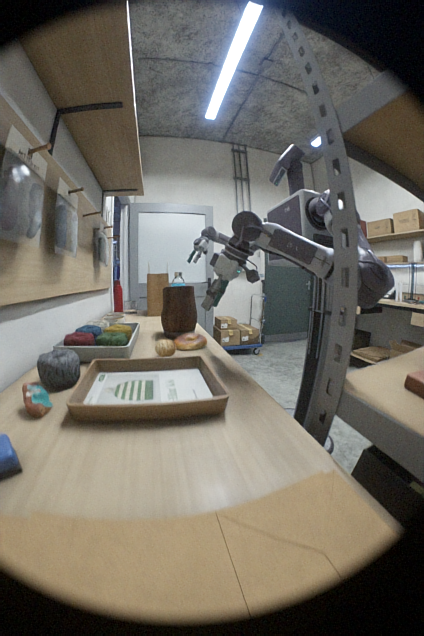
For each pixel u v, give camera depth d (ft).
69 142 1.701
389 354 5.537
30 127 0.993
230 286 9.934
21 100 0.783
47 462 0.537
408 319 5.192
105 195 3.603
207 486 0.507
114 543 0.222
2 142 0.733
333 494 0.278
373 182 5.909
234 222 1.405
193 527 0.266
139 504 0.436
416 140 0.435
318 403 0.807
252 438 0.719
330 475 0.331
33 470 0.485
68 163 1.797
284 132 7.314
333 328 0.753
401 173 0.718
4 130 0.711
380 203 5.855
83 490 0.457
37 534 0.200
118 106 1.372
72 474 0.512
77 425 0.778
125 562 0.188
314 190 9.834
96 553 0.196
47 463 0.533
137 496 0.464
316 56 2.927
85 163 2.305
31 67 0.708
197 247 3.677
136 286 7.871
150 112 6.619
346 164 0.560
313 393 2.611
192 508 0.427
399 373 0.689
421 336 4.602
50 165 1.354
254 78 4.485
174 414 0.852
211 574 0.171
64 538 0.209
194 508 0.427
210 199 9.232
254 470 0.553
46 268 1.535
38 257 1.392
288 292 10.686
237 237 1.434
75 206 1.827
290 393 5.523
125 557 0.197
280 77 4.195
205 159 8.899
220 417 0.882
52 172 1.415
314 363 2.660
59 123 1.383
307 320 11.110
